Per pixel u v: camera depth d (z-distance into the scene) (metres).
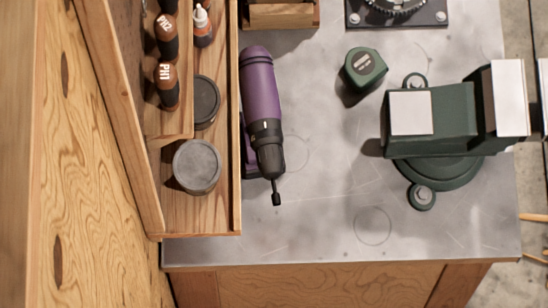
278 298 2.516
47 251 1.013
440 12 2.267
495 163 2.191
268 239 2.148
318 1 2.251
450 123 2.062
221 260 2.136
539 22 3.259
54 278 1.045
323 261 2.136
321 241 2.147
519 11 3.268
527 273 3.056
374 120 2.214
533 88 3.203
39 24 0.932
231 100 1.960
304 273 2.338
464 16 2.276
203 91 1.925
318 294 2.495
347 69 2.205
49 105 1.040
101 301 1.355
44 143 1.011
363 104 2.223
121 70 1.334
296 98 2.226
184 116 1.659
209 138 1.953
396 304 2.596
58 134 1.085
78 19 1.227
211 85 1.928
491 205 2.167
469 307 3.030
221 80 1.983
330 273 2.344
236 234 1.917
